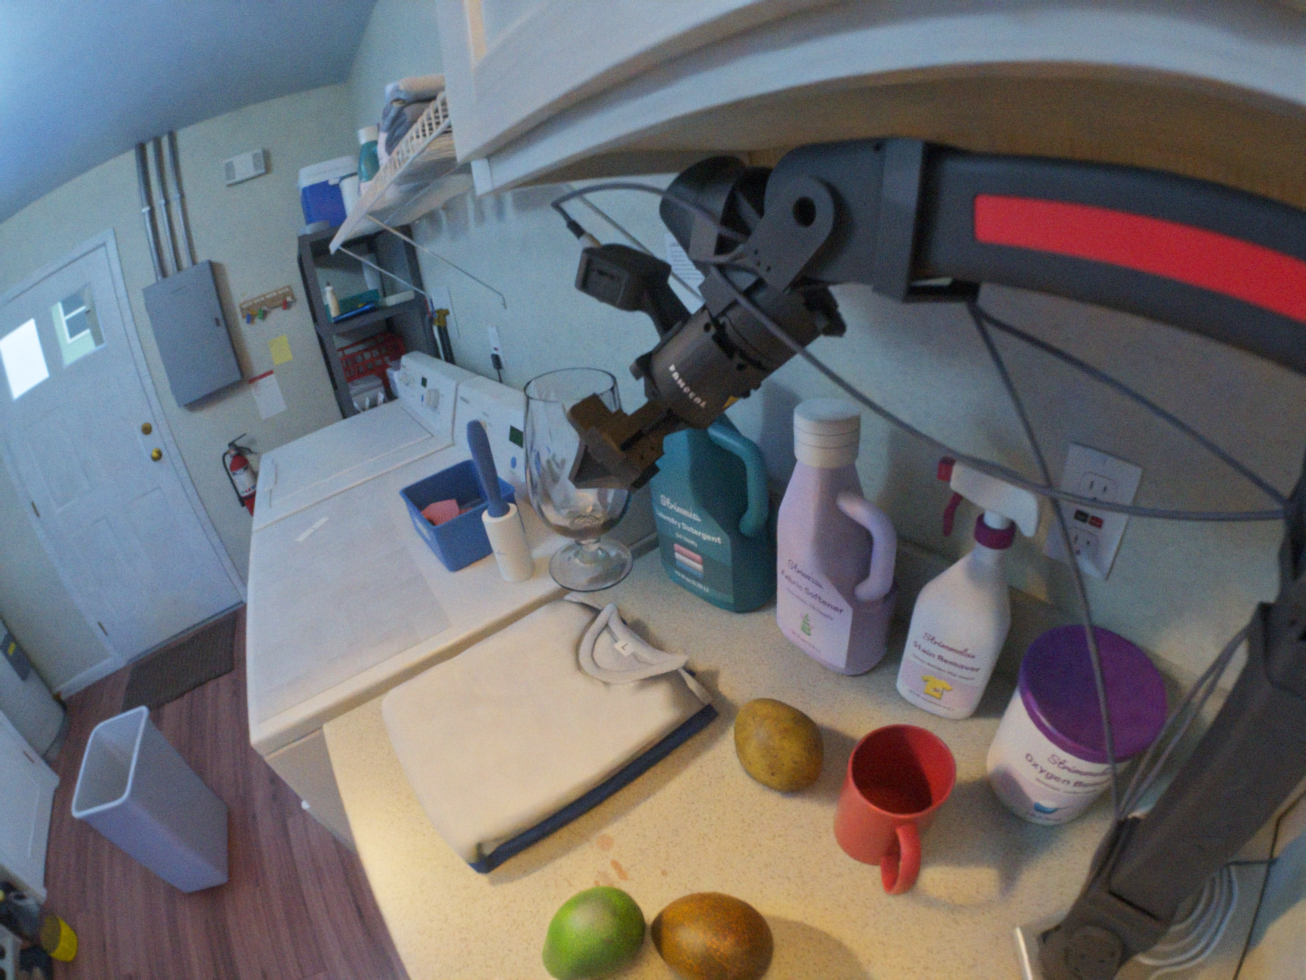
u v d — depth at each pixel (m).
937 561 0.502
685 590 0.678
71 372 1.397
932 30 0.095
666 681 0.512
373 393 1.879
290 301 2.063
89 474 1.587
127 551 1.812
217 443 2.033
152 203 1.422
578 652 0.565
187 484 1.965
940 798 0.319
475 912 0.334
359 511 0.991
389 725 0.479
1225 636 0.262
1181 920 0.178
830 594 0.481
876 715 0.466
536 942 0.312
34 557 1.408
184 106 1.184
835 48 0.120
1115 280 0.112
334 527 0.945
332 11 1.080
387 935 0.943
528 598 0.692
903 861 0.272
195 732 1.522
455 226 1.243
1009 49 0.082
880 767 0.381
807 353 0.247
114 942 0.624
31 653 1.419
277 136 1.695
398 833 0.401
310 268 1.421
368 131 1.108
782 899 0.327
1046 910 0.251
